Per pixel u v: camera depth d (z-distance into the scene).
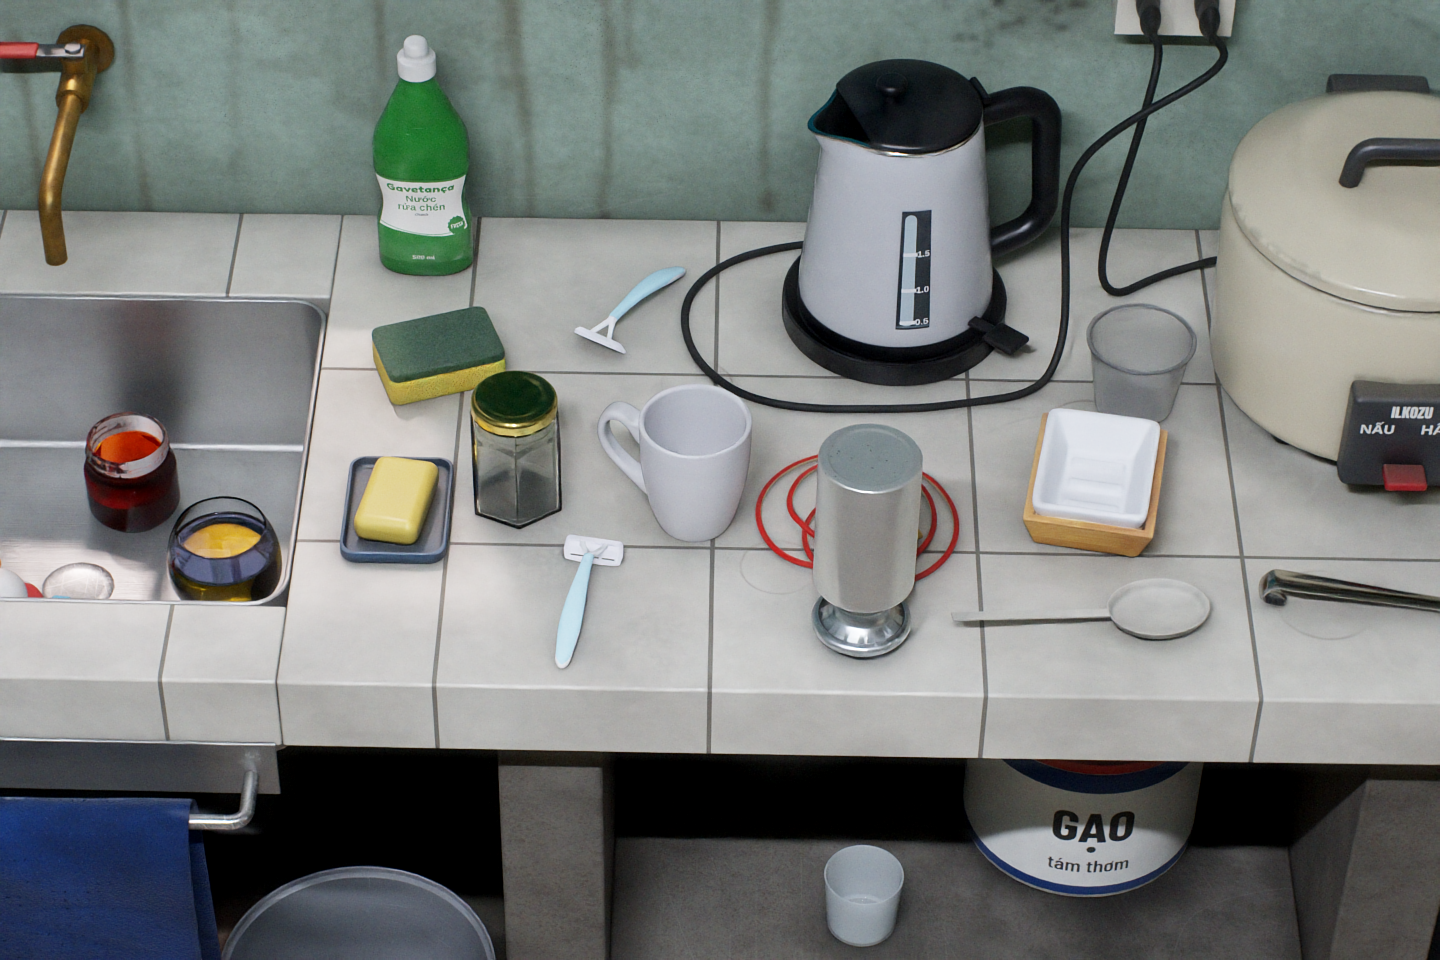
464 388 2.819
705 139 2.934
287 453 3.011
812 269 2.825
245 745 2.629
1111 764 2.897
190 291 2.911
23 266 2.933
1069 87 2.892
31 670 2.591
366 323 2.884
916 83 2.759
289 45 2.873
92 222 2.976
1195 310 2.908
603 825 2.753
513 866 2.784
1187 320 2.898
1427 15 2.837
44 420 3.000
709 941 2.978
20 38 2.871
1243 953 2.974
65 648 2.609
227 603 2.647
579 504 2.729
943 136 2.716
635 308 2.901
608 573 2.674
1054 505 2.663
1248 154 2.720
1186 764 2.948
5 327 2.929
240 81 2.899
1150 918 3.001
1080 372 2.849
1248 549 2.701
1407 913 2.810
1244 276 2.692
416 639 2.620
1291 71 2.877
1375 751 2.621
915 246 2.761
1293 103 2.778
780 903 3.009
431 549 2.686
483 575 2.670
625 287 2.921
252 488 2.979
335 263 2.942
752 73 2.887
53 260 2.758
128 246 2.953
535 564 2.680
